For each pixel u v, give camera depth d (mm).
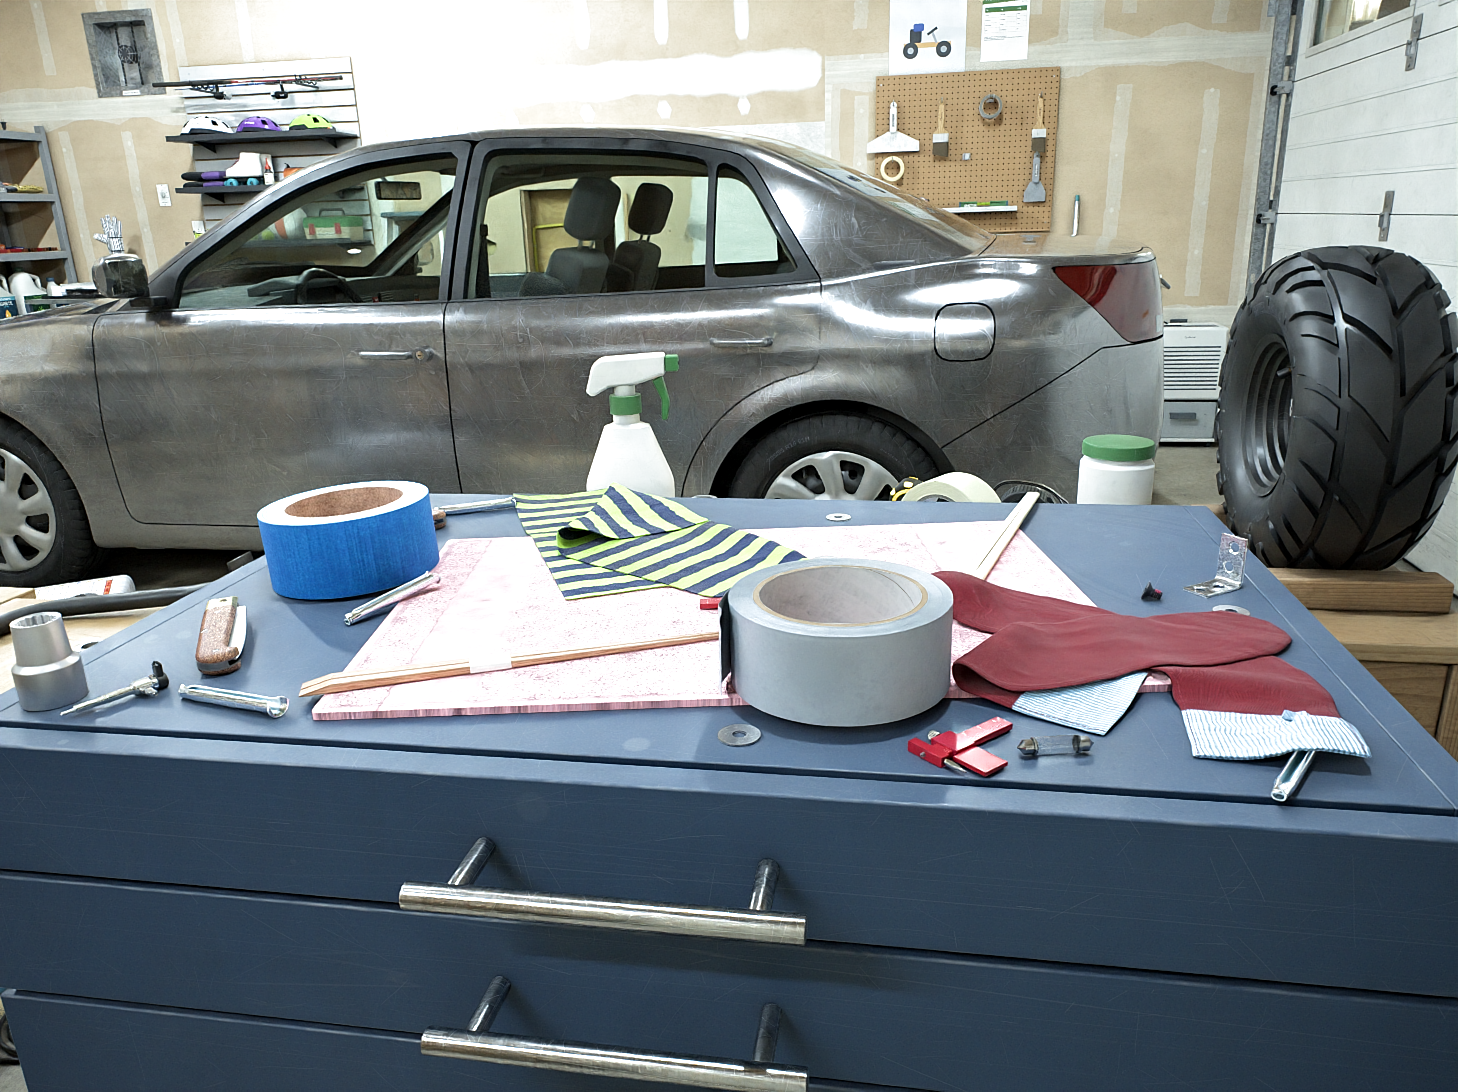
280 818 479
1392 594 1030
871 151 5093
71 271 6019
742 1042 473
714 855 445
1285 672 517
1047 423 2690
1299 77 4405
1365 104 3748
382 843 473
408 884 429
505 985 481
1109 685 501
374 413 2964
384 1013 505
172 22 5539
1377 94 3647
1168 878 412
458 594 657
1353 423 962
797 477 2895
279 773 471
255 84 5459
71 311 3219
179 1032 533
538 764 461
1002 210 5012
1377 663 978
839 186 2789
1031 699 493
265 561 748
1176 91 4840
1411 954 404
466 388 2899
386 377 2931
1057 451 2717
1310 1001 418
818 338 2709
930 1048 456
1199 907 413
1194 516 786
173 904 506
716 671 534
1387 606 1034
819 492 2874
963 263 2720
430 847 469
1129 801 418
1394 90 3518
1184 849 407
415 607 637
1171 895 414
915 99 5017
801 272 2754
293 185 3005
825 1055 467
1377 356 956
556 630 594
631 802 444
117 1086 553
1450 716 976
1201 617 587
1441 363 958
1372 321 966
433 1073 511
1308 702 485
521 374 2861
